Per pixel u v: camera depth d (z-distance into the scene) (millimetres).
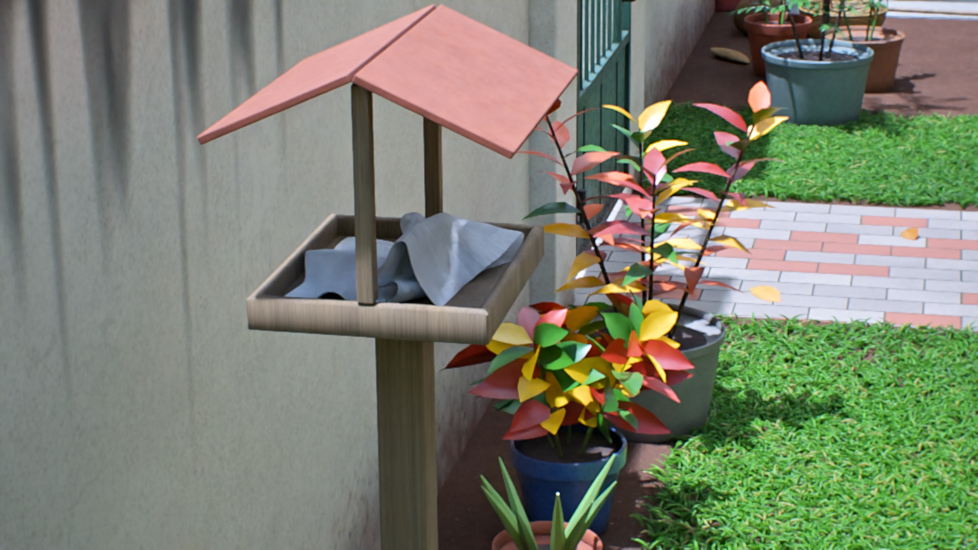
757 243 6175
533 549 3822
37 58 2345
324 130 3481
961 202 6515
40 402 2409
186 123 2831
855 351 5298
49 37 2376
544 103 2403
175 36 2771
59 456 2472
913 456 4657
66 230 2454
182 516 2905
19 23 2295
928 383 5045
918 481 4479
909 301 5664
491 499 3775
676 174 6850
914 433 4744
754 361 5182
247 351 3146
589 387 4173
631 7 6445
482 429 4829
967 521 4312
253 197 3132
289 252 3327
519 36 5075
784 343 5359
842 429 4758
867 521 4310
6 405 2319
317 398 3531
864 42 7892
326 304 2344
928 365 5158
